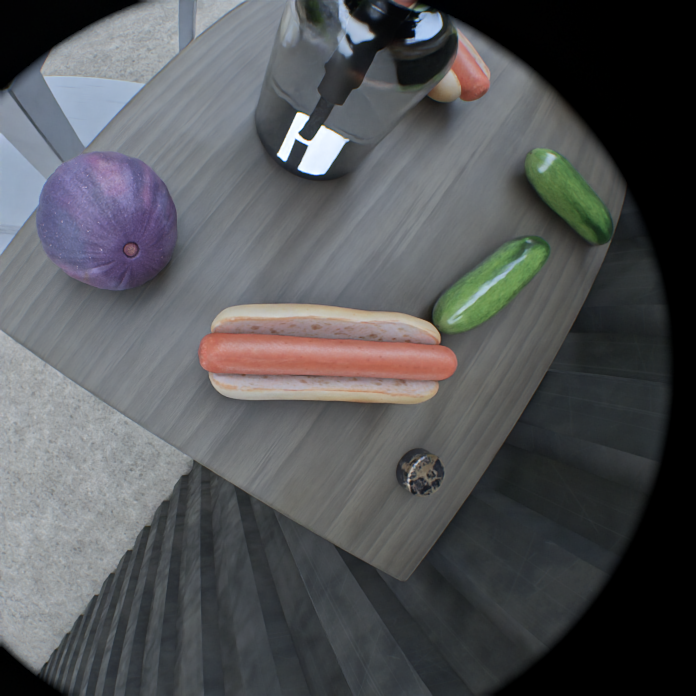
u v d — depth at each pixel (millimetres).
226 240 178
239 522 521
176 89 164
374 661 204
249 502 579
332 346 160
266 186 179
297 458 198
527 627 147
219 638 390
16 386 994
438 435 217
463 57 158
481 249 211
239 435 189
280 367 154
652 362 182
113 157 119
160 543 868
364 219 192
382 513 214
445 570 221
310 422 197
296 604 328
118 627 673
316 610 281
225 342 146
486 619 182
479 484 247
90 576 1095
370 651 212
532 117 213
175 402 180
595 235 211
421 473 202
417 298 204
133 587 806
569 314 234
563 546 161
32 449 1020
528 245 189
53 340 164
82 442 1053
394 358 163
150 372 176
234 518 546
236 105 171
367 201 192
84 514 1073
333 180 186
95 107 746
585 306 239
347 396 169
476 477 228
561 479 199
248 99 172
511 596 166
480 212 209
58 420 1031
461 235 207
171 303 175
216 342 145
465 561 203
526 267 185
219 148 172
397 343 169
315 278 190
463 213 206
